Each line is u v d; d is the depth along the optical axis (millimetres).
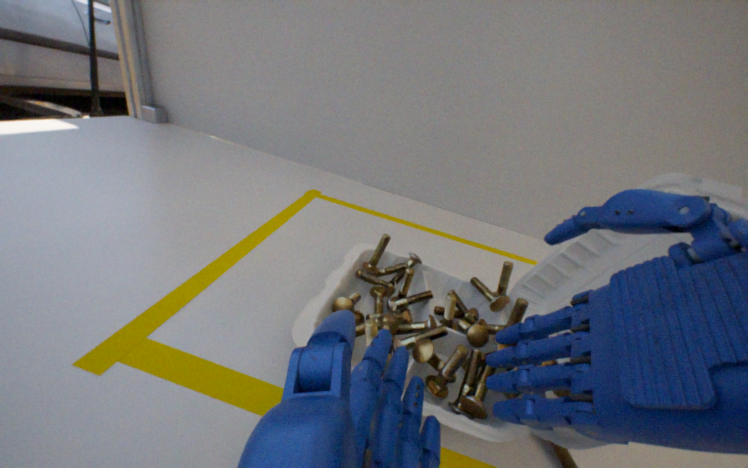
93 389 189
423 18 536
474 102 583
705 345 96
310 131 678
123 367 205
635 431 109
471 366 237
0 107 2409
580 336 156
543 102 560
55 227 309
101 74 2498
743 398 85
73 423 171
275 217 450
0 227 289
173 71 677
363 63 590
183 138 666
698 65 491
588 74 526
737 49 472
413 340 255
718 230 120
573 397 137
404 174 681
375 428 129
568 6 489
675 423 98
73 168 425
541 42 518
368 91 613
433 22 536
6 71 1932
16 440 158
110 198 382
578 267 303
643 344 114
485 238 601
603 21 489
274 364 236
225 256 338
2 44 1881
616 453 245
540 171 619
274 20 586
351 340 83
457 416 200
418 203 688
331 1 552
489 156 625
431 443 153
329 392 62
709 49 479
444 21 532
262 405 206
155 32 644
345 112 642
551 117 569
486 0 507
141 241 324
